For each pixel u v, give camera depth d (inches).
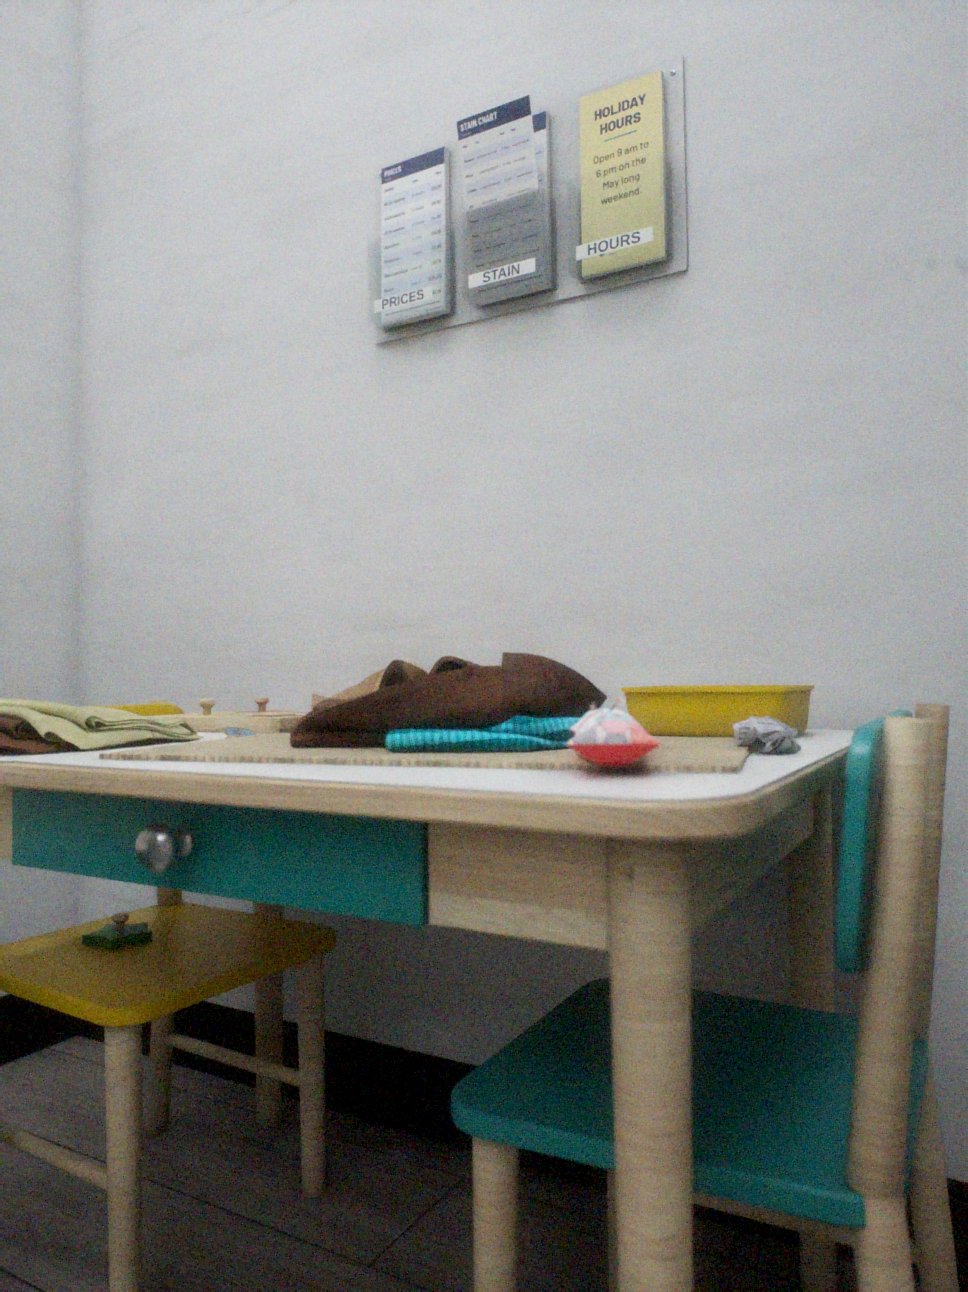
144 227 57.13
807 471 36.70
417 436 46.33
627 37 41.04
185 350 55.02
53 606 57.84
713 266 38.82
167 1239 36.89
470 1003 44.02
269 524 51.28
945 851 33.91
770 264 37.62
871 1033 19.57
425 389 46.14
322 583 49.24
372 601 47.53
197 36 55.10
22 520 56.18
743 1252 35.62
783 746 24.87
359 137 48.65
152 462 56.27
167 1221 38.11
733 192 38.46
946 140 34.43
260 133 52.30
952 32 34.41
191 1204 39.32
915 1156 27.68
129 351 57.58
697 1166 20.97
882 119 35.58
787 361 37.19
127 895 56.54
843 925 19.39
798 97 37.20
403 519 46.65
